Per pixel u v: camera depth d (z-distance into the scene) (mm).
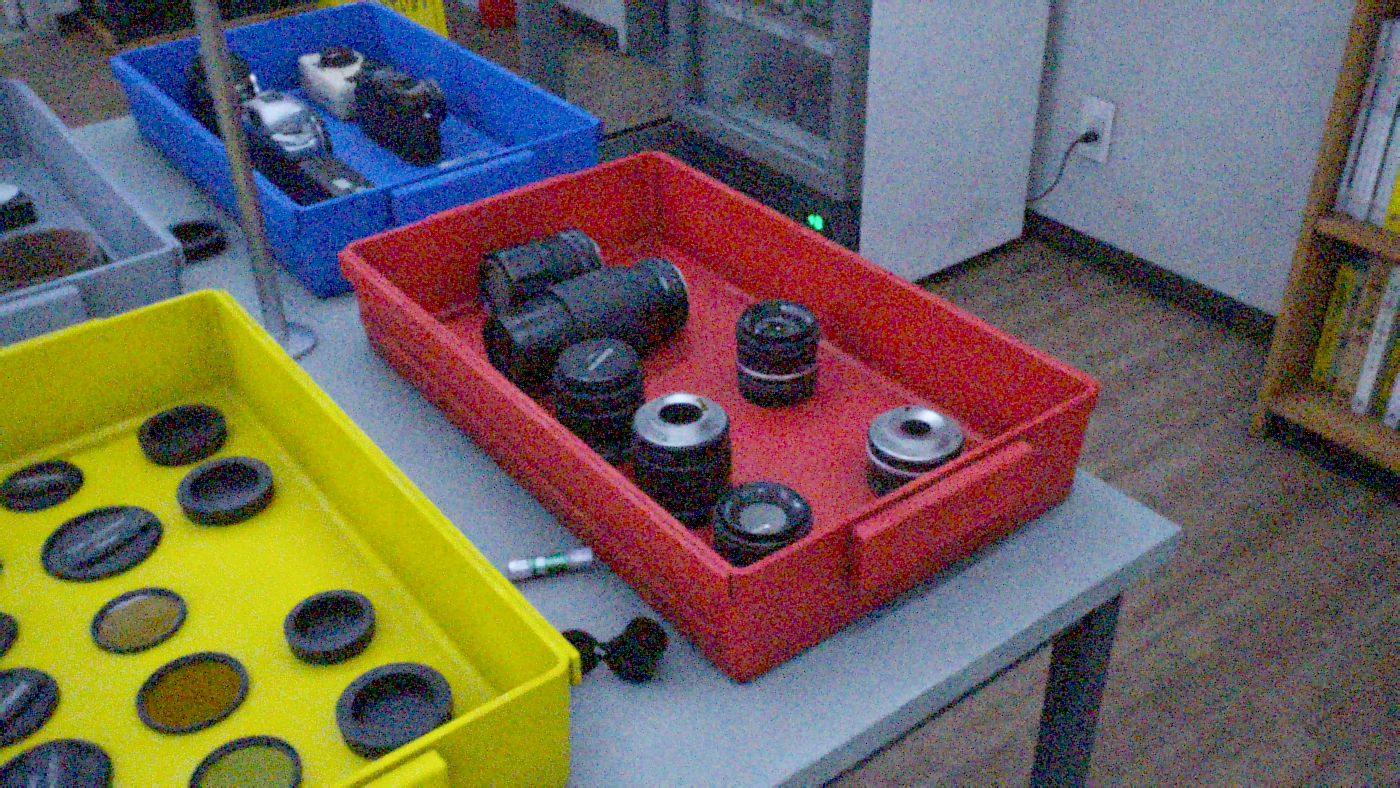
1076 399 851
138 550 873
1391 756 1638
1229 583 1906
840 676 777
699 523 882
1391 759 1635
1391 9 1842
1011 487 818
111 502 920
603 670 785
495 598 716
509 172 1198
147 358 988
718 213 1140
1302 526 2008
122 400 989
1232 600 1876
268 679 777
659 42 3816
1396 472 2034
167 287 1067
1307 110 2221
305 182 1232
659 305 1041
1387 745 1653
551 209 1154
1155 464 2144
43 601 837
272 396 949
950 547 839
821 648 797
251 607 828
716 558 729
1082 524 888
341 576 851
